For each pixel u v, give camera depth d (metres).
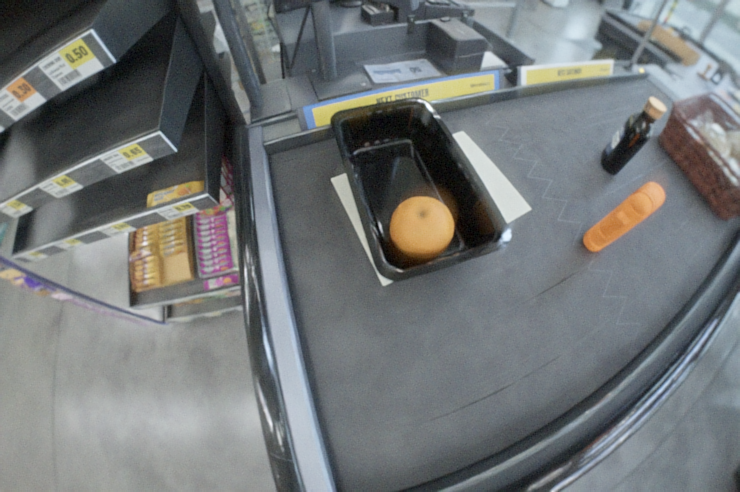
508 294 0.263
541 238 0.293
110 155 0.315
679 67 0.527
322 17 0.408
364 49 0.548
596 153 0.355
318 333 0.270
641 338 0.191
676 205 0.270
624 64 0.500
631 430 0.128
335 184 0.379
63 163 0.357
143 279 0.853
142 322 0.858
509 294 0.263
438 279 0.287
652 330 0.191
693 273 0.206
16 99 0.202
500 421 0.190
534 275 0.269
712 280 0.175
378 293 0.287
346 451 0.197
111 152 0.312
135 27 0.275
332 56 0.477
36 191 0.310
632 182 0.312
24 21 0.318
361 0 0.596
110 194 0.496
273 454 0.184
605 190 0.313
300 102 0.499
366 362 0.247
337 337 0.265
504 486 0.151
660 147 0.341
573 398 0.183
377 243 0.261
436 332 0.254
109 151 0.314
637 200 0.185
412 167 0.380
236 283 0.852
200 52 0.527
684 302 0.191
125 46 0.250
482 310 0.259
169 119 0.347
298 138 0.417
